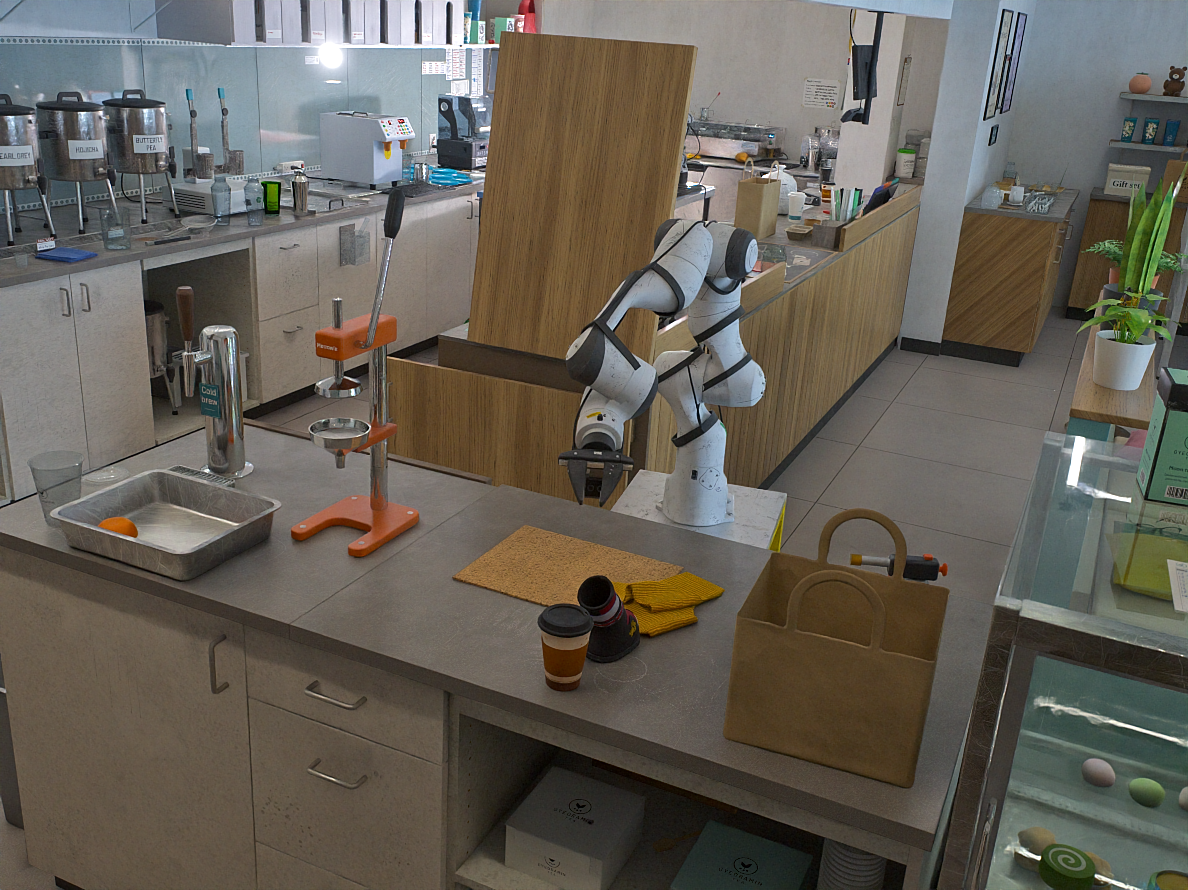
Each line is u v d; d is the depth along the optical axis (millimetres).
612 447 2084
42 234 4539
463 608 1948
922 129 8668
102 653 2124
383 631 1861
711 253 2304
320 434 2105
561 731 1720
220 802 2108
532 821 1926
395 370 3571
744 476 4420
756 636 1571
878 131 7911
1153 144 7915
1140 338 3117
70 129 4466
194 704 2057
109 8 5157
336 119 6037
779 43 8924
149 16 5229
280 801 2036
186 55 5598
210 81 5772
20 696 2272
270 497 2326
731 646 1885
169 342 5326
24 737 2308
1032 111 8317
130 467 2426
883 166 7965
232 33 5244
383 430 2184
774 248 5206
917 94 8610
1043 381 6716
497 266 3377
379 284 2019
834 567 1744
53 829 2361
